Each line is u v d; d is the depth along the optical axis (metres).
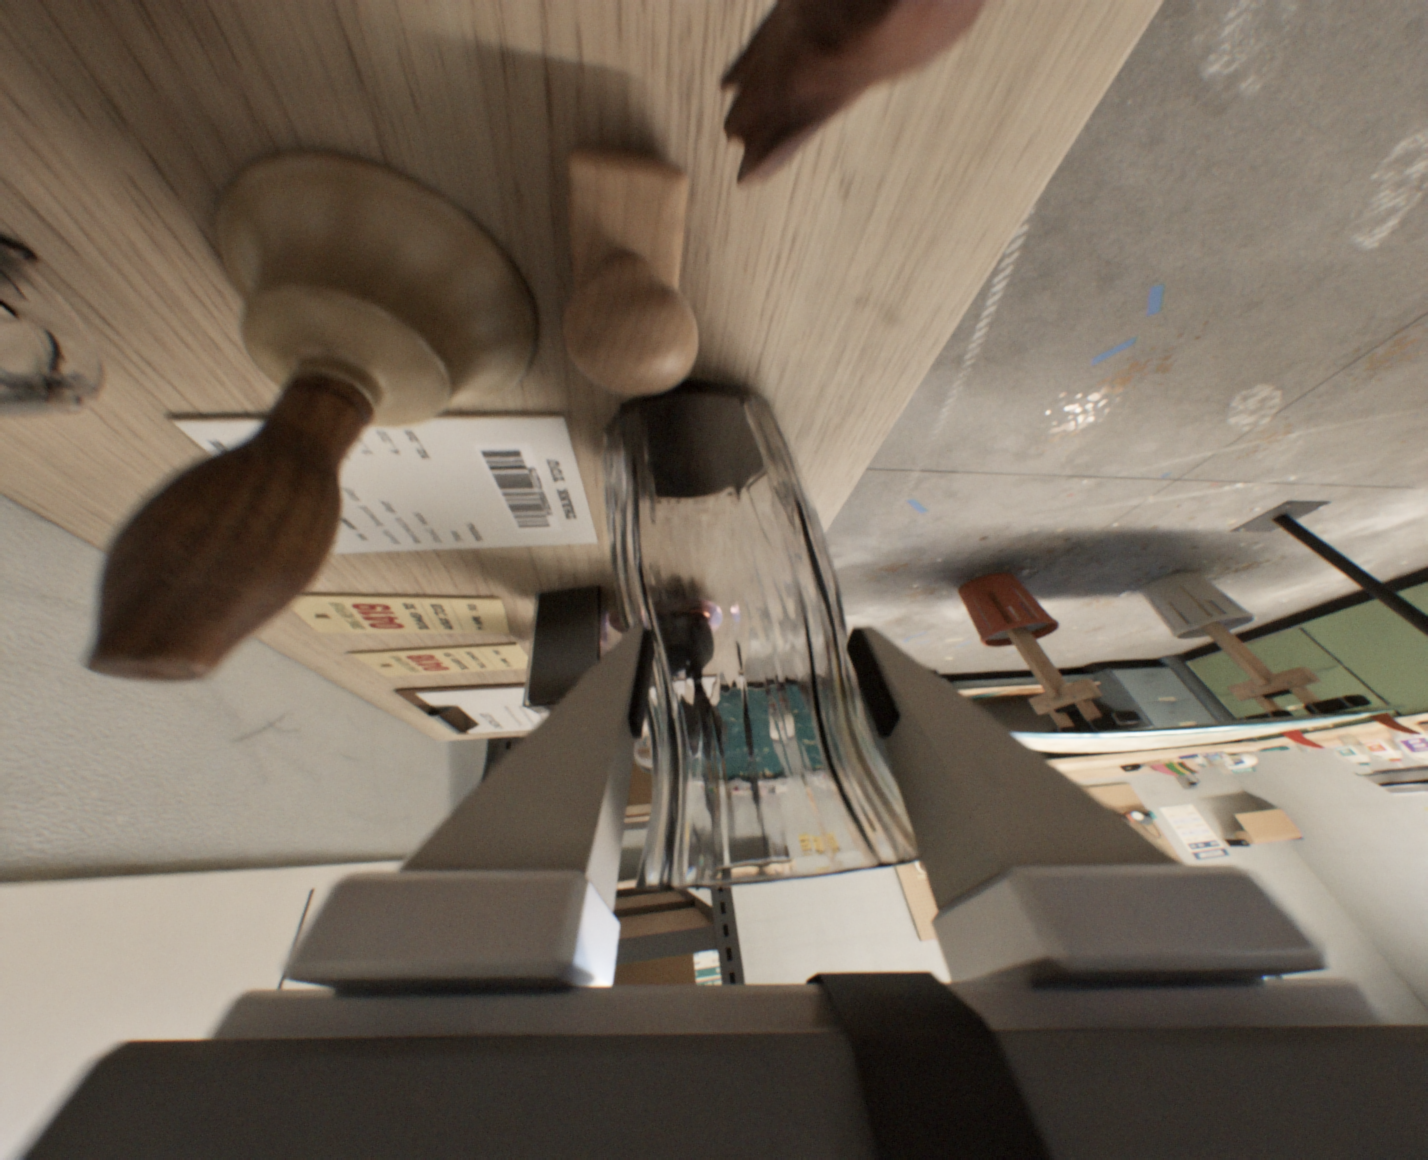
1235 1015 0.054
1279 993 0.056
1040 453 1.466
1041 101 0.125
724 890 0.853
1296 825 3.589
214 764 0.316
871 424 0.221
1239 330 1.136
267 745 0.363
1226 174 0.841
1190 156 0.812
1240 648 2.202
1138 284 1.008
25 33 0.099
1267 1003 0.055
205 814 0.308
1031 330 1.081
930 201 0.143
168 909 0.260
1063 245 0.922
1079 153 0.793
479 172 0.126
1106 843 0.065
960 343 1.093
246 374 0.170
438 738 0.676
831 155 0.131
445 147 0.121
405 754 0.593
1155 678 3.684
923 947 2.896
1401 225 0.951
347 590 0.304
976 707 0.090
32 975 0.200
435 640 0.384
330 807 0.439
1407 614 1.640
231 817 0.328
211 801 0.313
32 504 0.214
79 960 0.218
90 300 0.144
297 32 0.103
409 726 0.607
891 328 0.178
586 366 0.113
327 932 0.052
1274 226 0.929
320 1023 0.053
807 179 0.135
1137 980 0.058
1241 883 0.057
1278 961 0.051
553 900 0.055
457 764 0.779
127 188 0.122
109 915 0.231
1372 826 3.225
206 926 0.284
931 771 0.081
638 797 1.028
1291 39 0.695
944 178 0.138
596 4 0.103
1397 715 2.722
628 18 0.105
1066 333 1.097
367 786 0.503
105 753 0.249
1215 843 3.559
